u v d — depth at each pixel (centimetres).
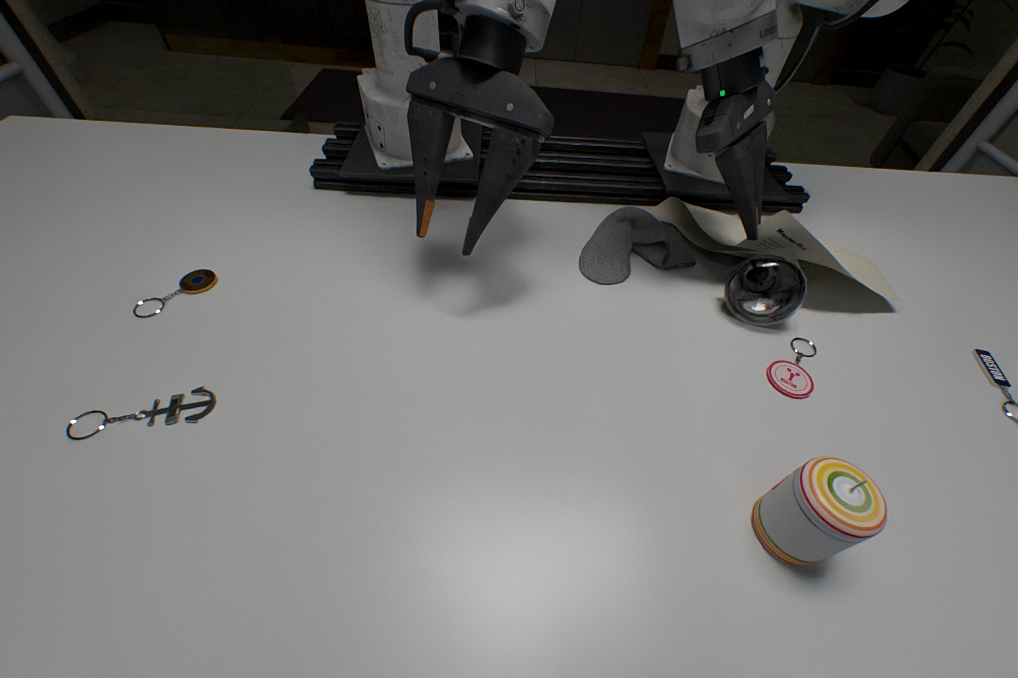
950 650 29.8
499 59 33.7
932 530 35.2
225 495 32.6
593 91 295.1
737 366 44.9
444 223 56.8
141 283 45.7
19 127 63.7
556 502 34.2
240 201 56.4
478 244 54.6
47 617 27.0
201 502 32.1
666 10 305.8
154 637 26.8
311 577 29.6
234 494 32.7
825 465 29.4
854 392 43.9
